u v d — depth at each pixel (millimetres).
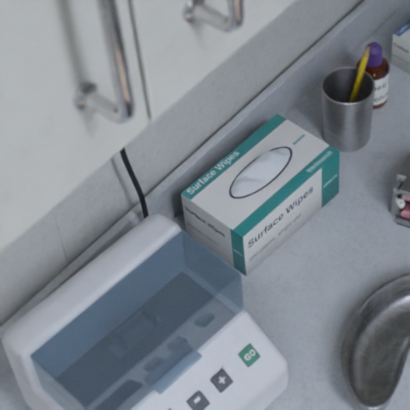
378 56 1399
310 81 1472
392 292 1238
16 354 1084
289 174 1293
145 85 671
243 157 1316
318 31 1469
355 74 1384
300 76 1444
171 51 671
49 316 1097
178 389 1114
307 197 1308
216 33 700
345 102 1422
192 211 1294
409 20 1480
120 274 1126
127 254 1140
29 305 1220
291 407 1178
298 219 1320
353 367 1200
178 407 1109
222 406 1124
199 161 1345
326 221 1339
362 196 1360
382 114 1447
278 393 1179
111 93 644
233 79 1358
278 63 1426
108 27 550
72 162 646
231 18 637
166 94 689
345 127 1371
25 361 1083
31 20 562
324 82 1372
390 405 1170
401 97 1465
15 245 1173
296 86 1448
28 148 609
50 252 1229
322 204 1348
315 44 1458
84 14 592
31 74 582
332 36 1465
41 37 574
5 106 578
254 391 1140
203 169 1362
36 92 592
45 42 578
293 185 1281
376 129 1431
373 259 1296
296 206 1298
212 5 682
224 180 1295
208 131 1371
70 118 625
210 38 698
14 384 1225
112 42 557
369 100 1348
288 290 1277
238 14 634
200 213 1281
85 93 618
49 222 1201
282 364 1158
